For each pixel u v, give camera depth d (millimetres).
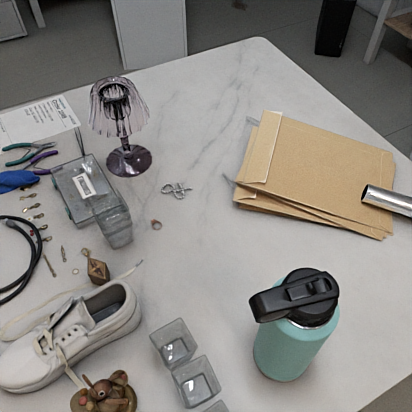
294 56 2565
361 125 1012
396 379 634
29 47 2584
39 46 2593
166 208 839
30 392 614
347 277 745
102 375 631
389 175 888
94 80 2373
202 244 785
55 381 624
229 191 870
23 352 594
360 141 975
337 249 782
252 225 815
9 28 2558
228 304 708
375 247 787
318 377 634
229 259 765
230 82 1118
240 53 1210
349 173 868
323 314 444
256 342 605
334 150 896
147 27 2253
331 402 612
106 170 903
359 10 2960
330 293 452
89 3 2965
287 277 472
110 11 2895
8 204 839
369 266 760
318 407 607
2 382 578
